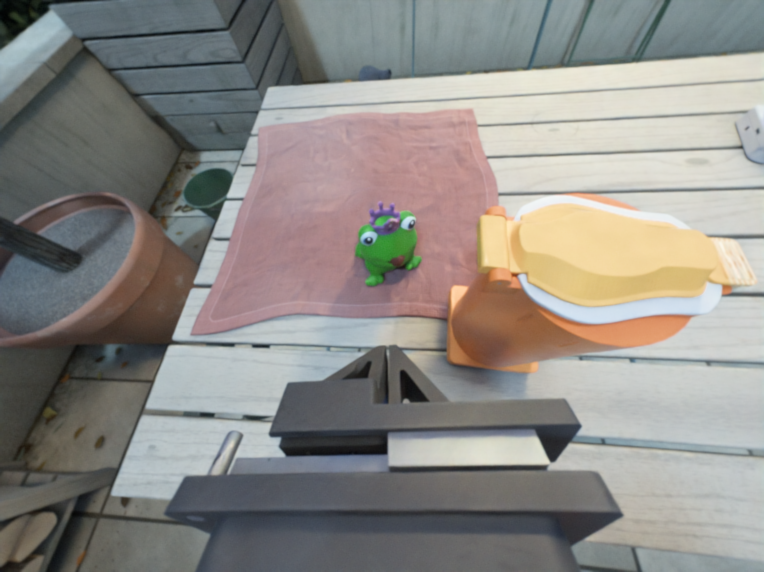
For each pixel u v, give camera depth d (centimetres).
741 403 20.6
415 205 31.2
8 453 88.5
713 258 9.1
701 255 9.2
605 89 37.7
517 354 15.0
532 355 14.1
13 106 86.7
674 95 35.8
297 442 7.7
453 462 6.2
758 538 17.4
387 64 161.9
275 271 28.8
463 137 35.6
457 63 159.7
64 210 81.8
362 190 32.7
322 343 25.2
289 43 149.6
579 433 20.5
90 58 109.6
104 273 71.5
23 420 91.7
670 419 20.5
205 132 138.6
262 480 6.1
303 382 8.3
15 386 89.6
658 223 10.6
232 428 22.7
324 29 147.7
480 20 141.1
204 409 23.5
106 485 82.3
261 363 24.9
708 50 149.4
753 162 30.1
